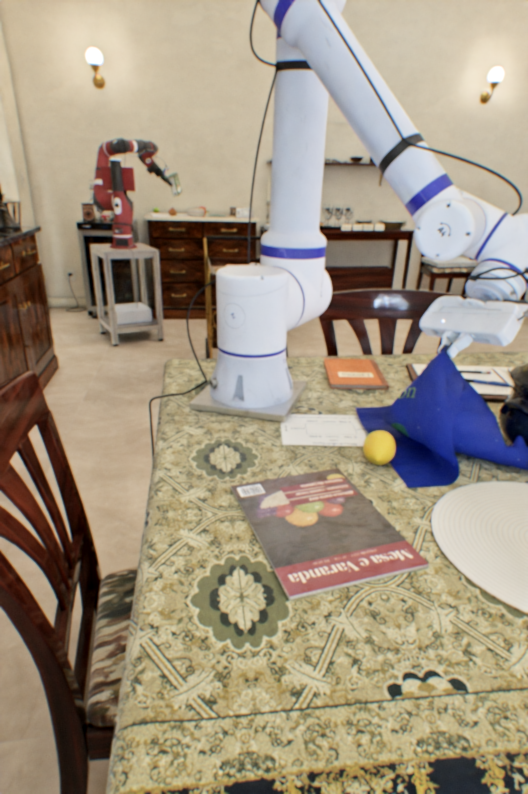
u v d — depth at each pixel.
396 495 0.897
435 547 0.775
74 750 0.853
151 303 5.403
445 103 5.040
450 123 5.113
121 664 0.931
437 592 0.692
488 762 0.493
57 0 4.400
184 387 1.325
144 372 3.648
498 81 4.883
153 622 0.629
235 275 1.097
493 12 4.817
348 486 0.907
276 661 0.589
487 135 5.198
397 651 0.605
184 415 1.170
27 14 4.412
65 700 0.808
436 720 0.530
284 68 1.114
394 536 0.785
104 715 0.861
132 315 4.227
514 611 0.666
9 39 4.457
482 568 0.731
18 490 0.852
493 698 0.555
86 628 1.047
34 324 3.222
